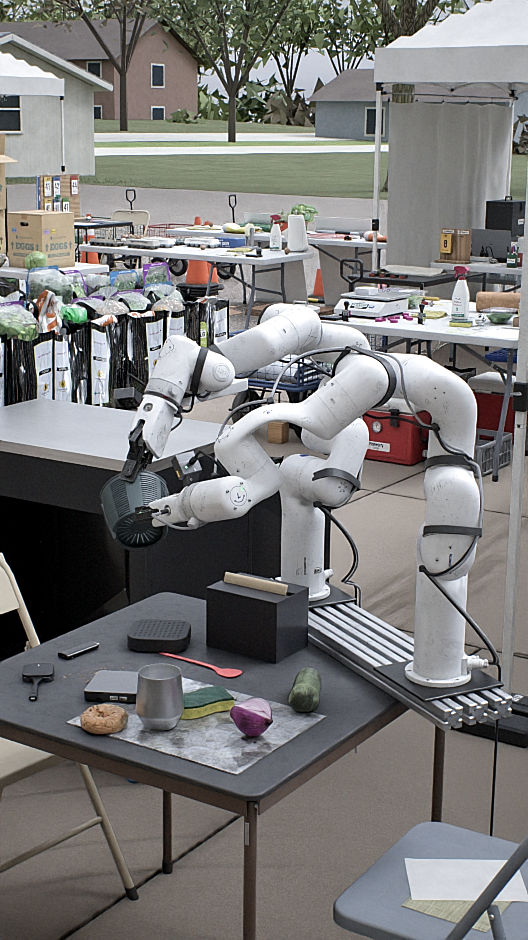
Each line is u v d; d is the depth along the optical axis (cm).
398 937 244.6
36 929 323.9
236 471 254.5
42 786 392.8
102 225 1450.4
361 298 779.3
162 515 264.8
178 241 1201.3
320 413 253.8
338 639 293.8
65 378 490.7
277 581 301.5
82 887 341.8
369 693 276.9
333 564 591.2
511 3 1031.3
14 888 340.9
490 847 274.0
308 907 334.4
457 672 270.3
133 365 521.5
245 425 253.4
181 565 391.1
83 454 380.0
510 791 393.4
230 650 297.1
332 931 324.7
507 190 1253.9
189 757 247.7
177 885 343.2
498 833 370.2
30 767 306.3
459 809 382.8
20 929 323.8
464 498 253.7
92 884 343.1
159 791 390.8
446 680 268.9
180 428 412.6
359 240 1262.3
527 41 978.9
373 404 256.3
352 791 392.2
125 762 247.9
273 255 1115.7
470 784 397.3
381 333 743.4
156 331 528.9
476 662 271.9
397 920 248.6
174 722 258.0
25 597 460.9
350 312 758.0
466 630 516.9
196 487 258.4
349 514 666.0
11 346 464.4
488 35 1004.3
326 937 322.2
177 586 390.8
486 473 740.5
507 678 431.7
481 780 399.8
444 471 256.4
